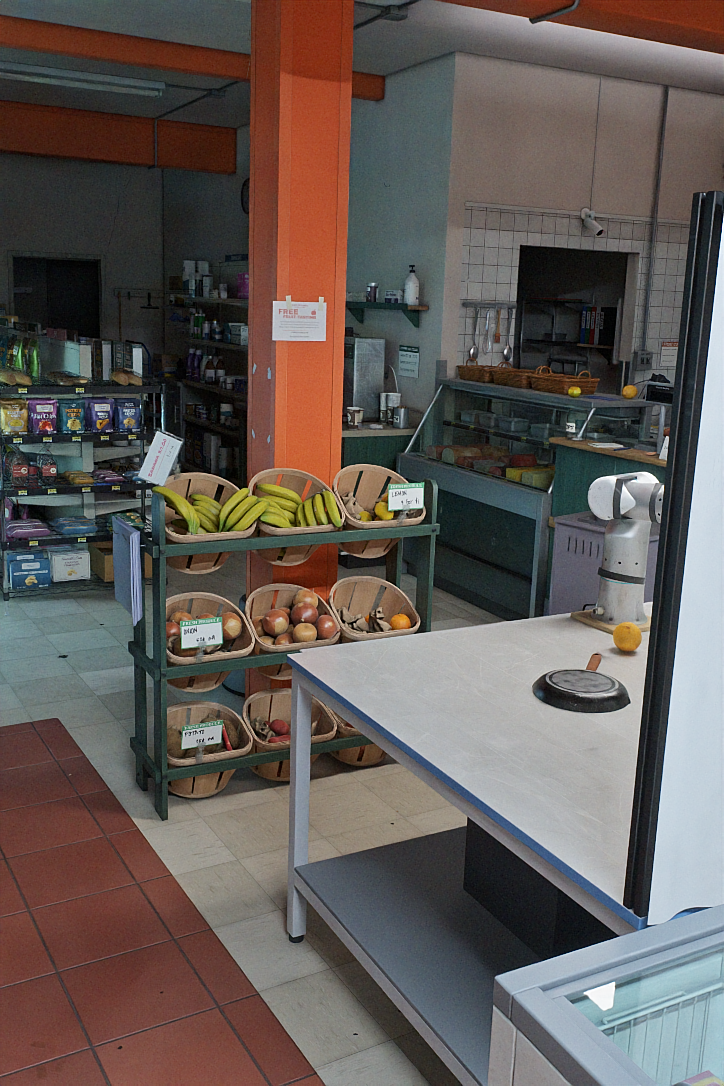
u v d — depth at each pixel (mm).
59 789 3646
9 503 6377
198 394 9951
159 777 3440
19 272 13171
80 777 3741
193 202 10445
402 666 2631
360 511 3806
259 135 3849
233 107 8277
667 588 1471
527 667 2655
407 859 2835
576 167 6754
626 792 1986
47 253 10860
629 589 2974
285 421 3933
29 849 3249
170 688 4643
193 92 7720
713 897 1609
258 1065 2370
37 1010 2524
